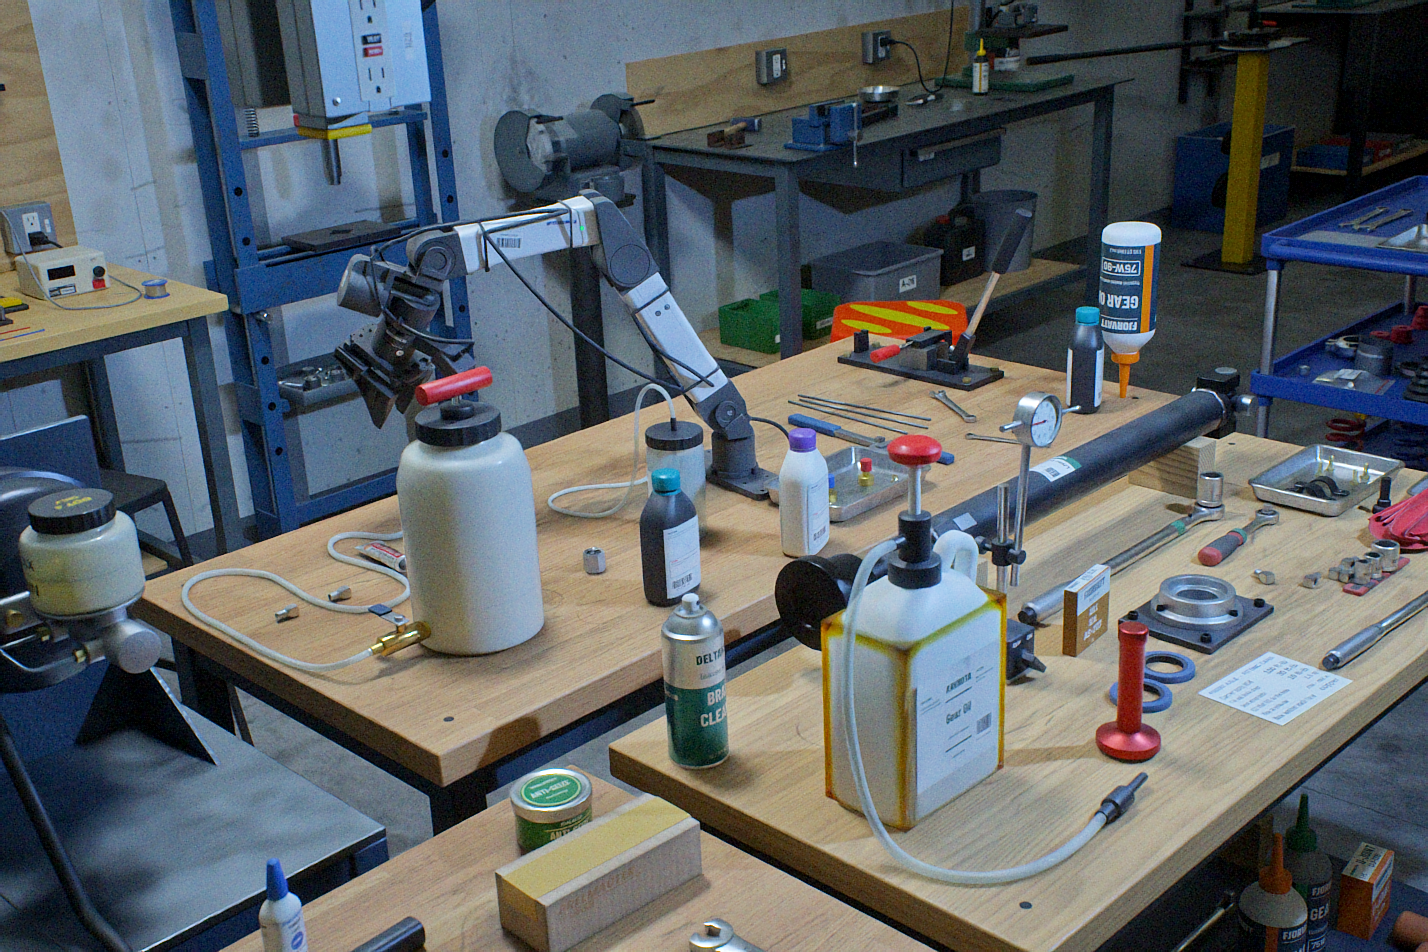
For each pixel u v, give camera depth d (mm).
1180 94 7512
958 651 1588
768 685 1895
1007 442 2474
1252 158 6762
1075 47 6861
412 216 4711
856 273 5606
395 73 1361
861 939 1453
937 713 1586
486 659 1881
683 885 1539
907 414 2604
